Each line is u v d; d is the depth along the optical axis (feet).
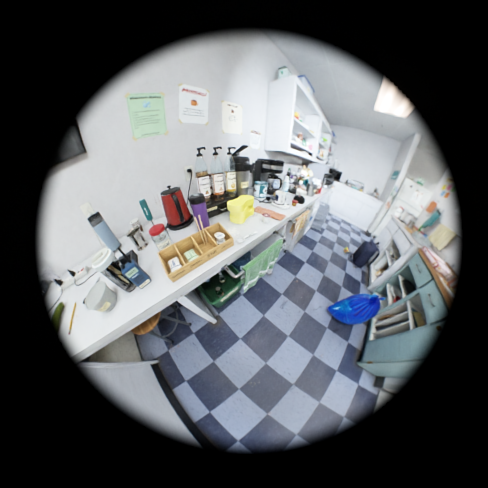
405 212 2.416
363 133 4.421
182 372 1.532
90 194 0.858
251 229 1.956
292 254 4.971
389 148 3.515
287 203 2.999
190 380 1.417
